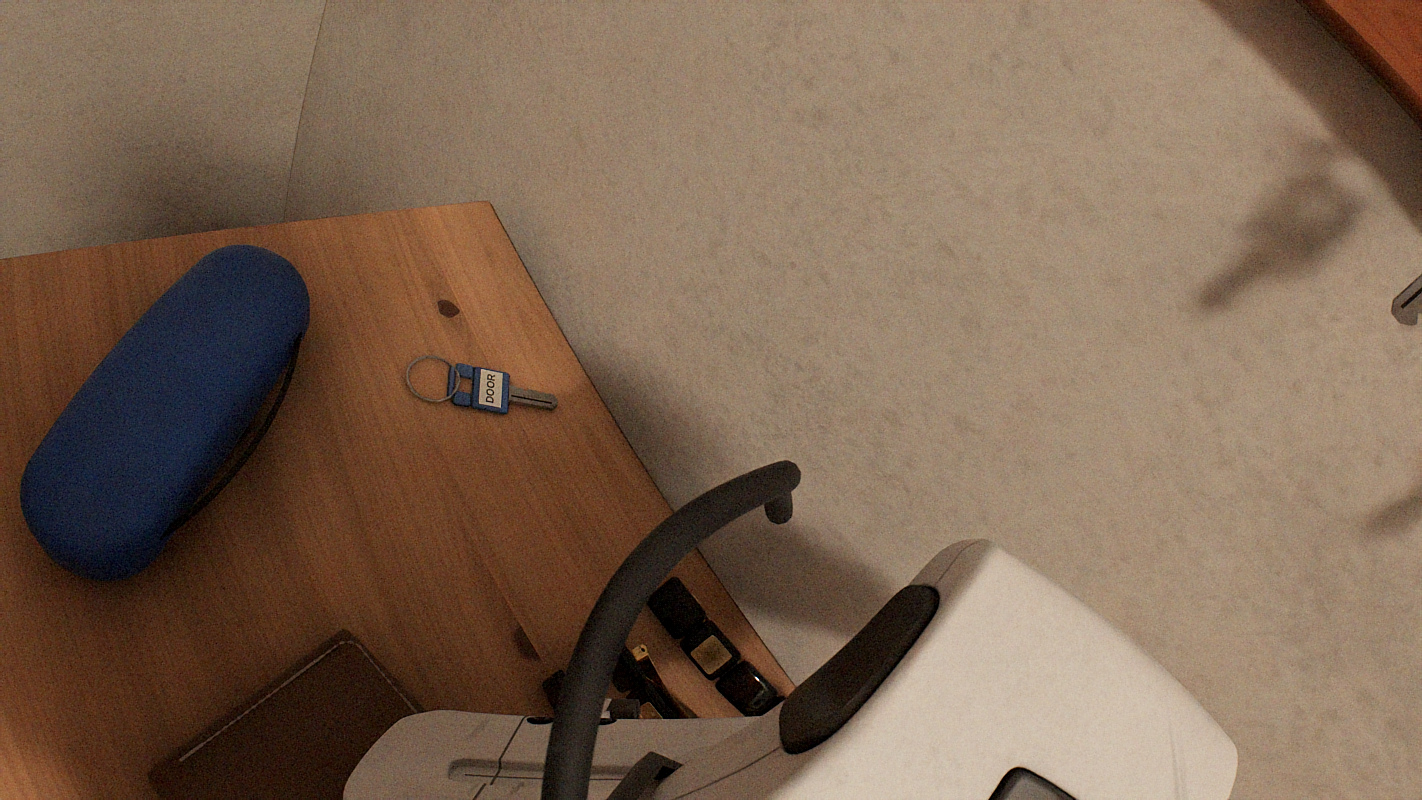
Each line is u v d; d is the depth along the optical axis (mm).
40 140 497
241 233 303
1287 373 194
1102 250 228
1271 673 199
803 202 300
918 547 285
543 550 296
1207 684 214
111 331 231
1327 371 186
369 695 199
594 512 324
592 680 67
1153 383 221
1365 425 180
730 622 322
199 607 193
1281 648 197
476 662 244
